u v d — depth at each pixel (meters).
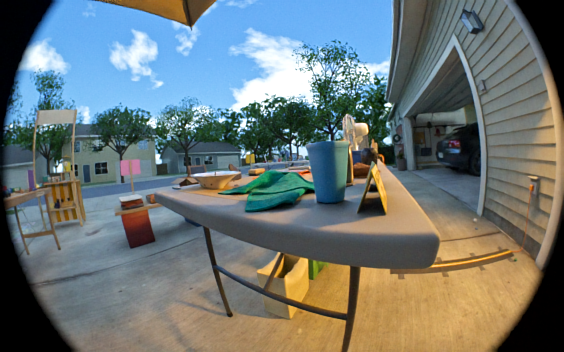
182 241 1.444
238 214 0.233
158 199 0.440
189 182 1.906
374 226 0.147
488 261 0.366
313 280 0.890
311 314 0.604
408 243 0.111
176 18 0.847
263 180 0.429
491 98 0.621
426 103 3.477
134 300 0.491
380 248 0.124
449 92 2.435
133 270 0.775
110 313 0.287
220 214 0.246
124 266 0.777
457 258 0.603
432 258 0.096
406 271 0.736
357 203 0.234
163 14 0.723
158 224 1.855
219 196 0.369
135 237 1.153
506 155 0.522
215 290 0.792
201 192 0.430
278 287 0.602
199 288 0.787
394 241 0.119
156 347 0.254
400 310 0.466
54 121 0.709
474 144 2.285
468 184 1.988
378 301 0.586
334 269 0.974
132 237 1.121
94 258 0.673
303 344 0.419
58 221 0.803
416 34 1.769
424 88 2.456
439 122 4.604
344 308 0.606
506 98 0.404
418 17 1.341
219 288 0.573
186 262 1.071
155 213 2.351
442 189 2.190
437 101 3.266
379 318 0.470
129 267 0.791
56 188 0.880
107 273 0.596
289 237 0.176
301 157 4.531
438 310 0.338
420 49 2.034
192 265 1.042
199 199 0.342
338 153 0.238
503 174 0.571
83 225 1.183
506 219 0.448
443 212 1.355
